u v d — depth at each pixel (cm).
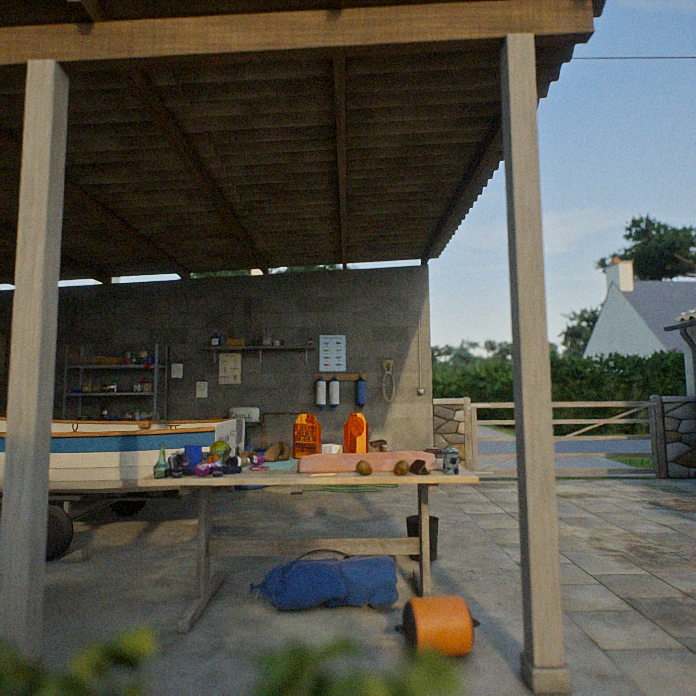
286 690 66.9
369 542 282.3
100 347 680.2
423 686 59.8
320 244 620.1
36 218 212.3
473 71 301.3
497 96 323.1
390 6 247.1
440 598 225.9
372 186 459.8
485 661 216.9
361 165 409.9
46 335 211.8
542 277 210.5
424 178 444.7
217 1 233.3
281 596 260.0
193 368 677.8
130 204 460.4
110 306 685.8
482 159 384.0
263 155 388.9
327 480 245.4
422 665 62.4
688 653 222.0
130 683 75.6
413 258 710.0
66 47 222.1
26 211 212.6
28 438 203.1
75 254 599.9
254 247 600.9
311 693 68.7
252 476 252.5
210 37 222.9
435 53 283.2
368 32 223.4
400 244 639.0
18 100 300.3
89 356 642.5
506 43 222.4
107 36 222.7
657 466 671.9
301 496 571.6
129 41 222.5
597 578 312.1
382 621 255.9
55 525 355.2
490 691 195.1
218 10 238.2
